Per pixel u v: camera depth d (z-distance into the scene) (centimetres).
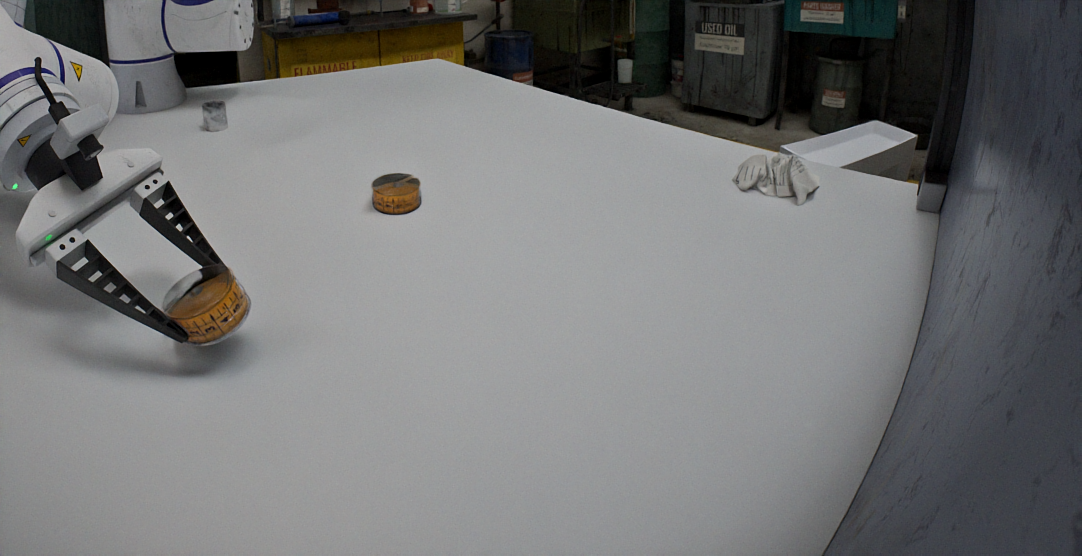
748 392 16.0
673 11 369.0
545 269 35.1
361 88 106.0
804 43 258.3
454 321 29.4
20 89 25.1
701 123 268.1
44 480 8.6
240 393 21.2
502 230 42.5
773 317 21.8
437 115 83.3
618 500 11.6
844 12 190.7
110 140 66.9
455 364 24.8
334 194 52.2
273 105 92.2
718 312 24.6
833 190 35.6
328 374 23.9
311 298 32.4
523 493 13.6
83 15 294.1
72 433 13.5
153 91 85.9
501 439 17.9
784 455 9.6
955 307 7.0
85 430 14.3
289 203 49.6
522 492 13.7
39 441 11.5
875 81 204.2
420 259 38.3
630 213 42.4
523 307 30.3
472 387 22.5
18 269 28.5
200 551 8.3
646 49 340.9
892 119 175.0
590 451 15.7
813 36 251.5
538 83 314.9
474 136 71.1
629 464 14.0
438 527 11.9
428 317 30.1
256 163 61.4
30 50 29.3
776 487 7.7
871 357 12.5
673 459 13.3
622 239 37.9
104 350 22.3
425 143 69.1
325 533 11.2
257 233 42.5
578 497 12.6
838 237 27.5
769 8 235.3
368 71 125.0
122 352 22.6
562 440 17.1
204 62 561.8
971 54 21.9
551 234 40.7
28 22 189.9
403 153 65.3
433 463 16.5
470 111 84.7
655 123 68.6
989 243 6.2
